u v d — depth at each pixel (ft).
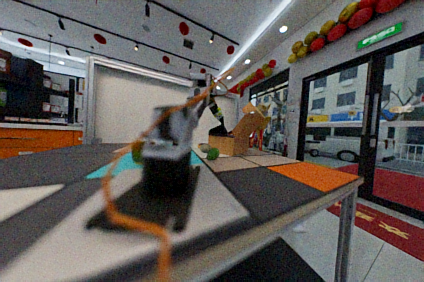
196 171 0.941
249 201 0.695
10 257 0.339
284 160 1.893
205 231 0.428
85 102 2.145
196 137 3.419
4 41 12.056
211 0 6.994
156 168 0.600
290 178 1.113
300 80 7.561
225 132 2.206
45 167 0.994
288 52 8.488
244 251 0.523
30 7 8.183
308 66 7.149
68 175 0.875
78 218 0.441
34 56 13.558
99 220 0.414
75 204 0.574
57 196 0.625
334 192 0.909
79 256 0.317
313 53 6.925
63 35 10.660
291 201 0.724
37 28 10.038
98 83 2.364
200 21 8.396
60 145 2.648
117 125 2.497
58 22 8.586
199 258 0.380
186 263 0.359
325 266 2.277
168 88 2.951
